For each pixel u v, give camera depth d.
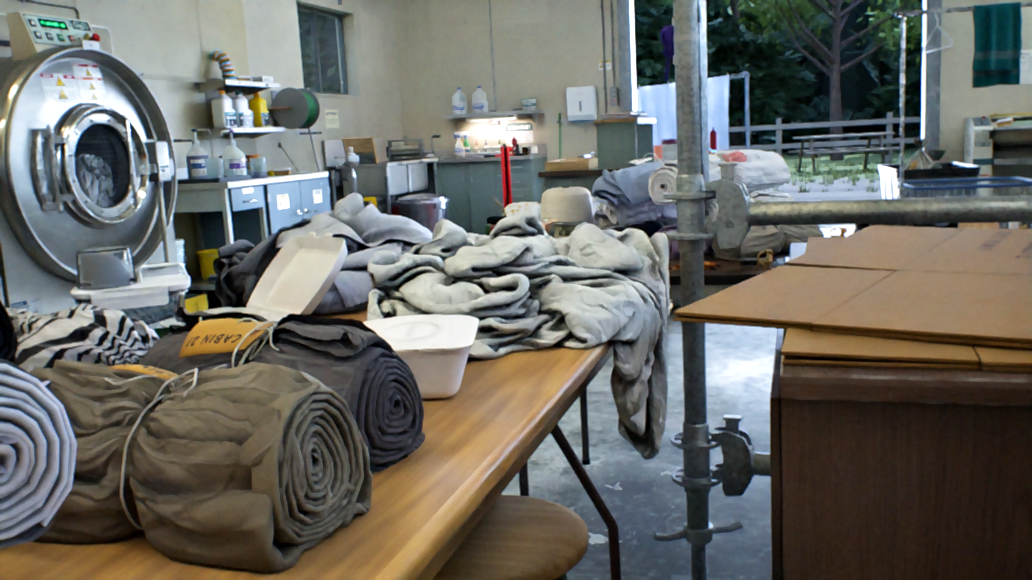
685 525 2.137
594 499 2.062
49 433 0.518
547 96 9.715
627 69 9.327
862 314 0.875
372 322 1.225
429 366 1.076
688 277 2.022
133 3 6.110
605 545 2.443
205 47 6.846
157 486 0.720
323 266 1.581
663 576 2.257
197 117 6.750
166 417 0.722
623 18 9.257
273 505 0.667
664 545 2.424
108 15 5.888
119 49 5.981
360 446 0.766
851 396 0.743
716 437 2.058
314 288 1.555
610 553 2.091
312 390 0.704
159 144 3.618
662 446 3.179
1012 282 0.995
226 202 6.074
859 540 0.771
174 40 6.508
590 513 2.654
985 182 8.148
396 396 0.881
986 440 0.730
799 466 0.776
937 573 0.757
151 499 0.709
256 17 7.500
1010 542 0.737
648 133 5.945
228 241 6.117
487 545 1.327
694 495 2.096
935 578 0.759
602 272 1.475
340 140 8.788
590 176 5.450
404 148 9.374
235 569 0.686
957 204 1.797
